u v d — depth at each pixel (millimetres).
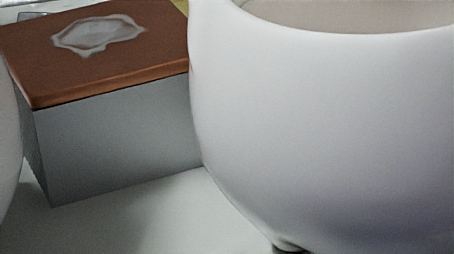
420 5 467
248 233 451
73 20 514
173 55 476
